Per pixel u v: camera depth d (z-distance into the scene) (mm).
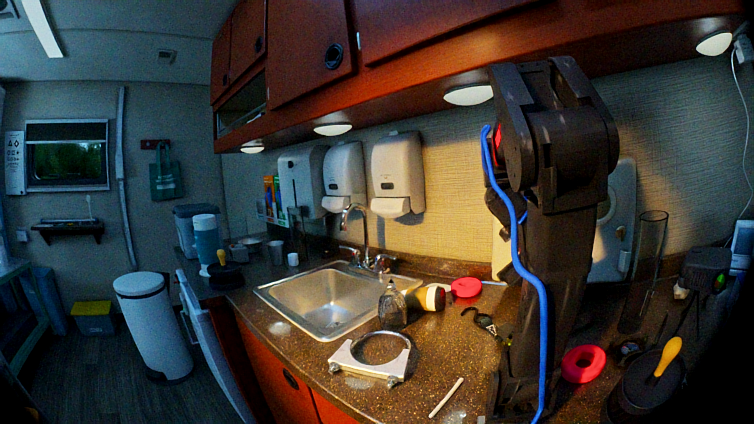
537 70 193
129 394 584
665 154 274
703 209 154
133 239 1649
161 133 1977
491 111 632
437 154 758
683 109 225
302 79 676
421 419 209
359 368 339
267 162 1576
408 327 475
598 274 316
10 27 449
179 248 1142
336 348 426
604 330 223
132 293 915
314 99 671
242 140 1056
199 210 1053
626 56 268
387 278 754
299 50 688
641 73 317
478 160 663
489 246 626
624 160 305
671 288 165
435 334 429
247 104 1436
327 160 991
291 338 465
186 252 986
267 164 1577
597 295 334
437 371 313
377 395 278
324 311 810
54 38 801
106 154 1572
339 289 849
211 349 660
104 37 1071
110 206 1560
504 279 338
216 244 855
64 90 1324
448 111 729
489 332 382
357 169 949
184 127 2134
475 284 570
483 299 520
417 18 417
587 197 127
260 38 878
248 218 1867
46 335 583
